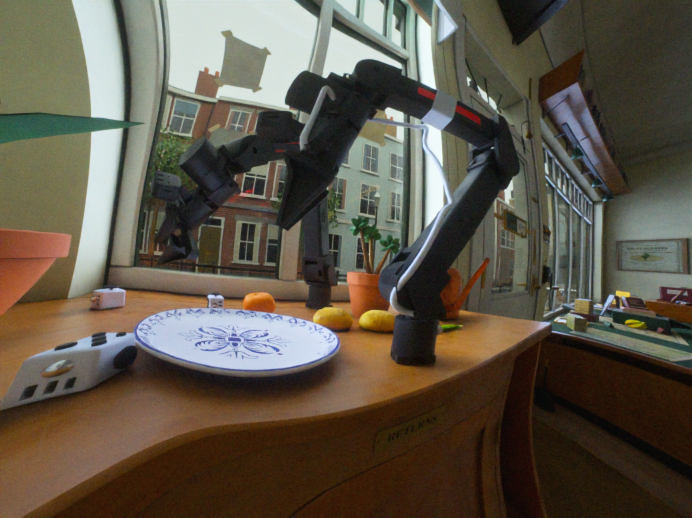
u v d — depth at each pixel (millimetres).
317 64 827
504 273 1336
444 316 308
